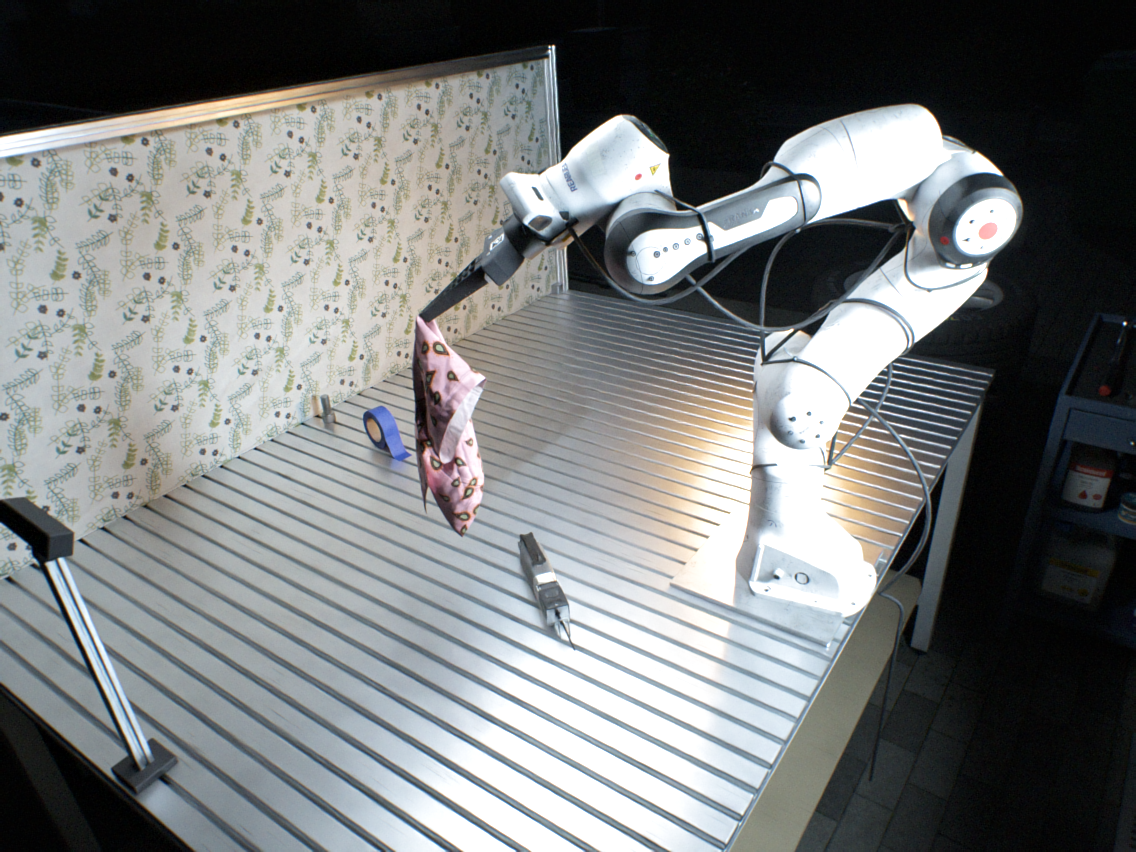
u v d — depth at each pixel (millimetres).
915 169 973
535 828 987
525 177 994
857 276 2591
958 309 2590
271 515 1601
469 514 1229
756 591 1310
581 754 1077
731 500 1579
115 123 1407
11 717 1485
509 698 1178
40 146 1323
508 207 2352
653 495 1595
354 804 1029
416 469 1724
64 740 1147
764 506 1277
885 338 1106
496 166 2268
